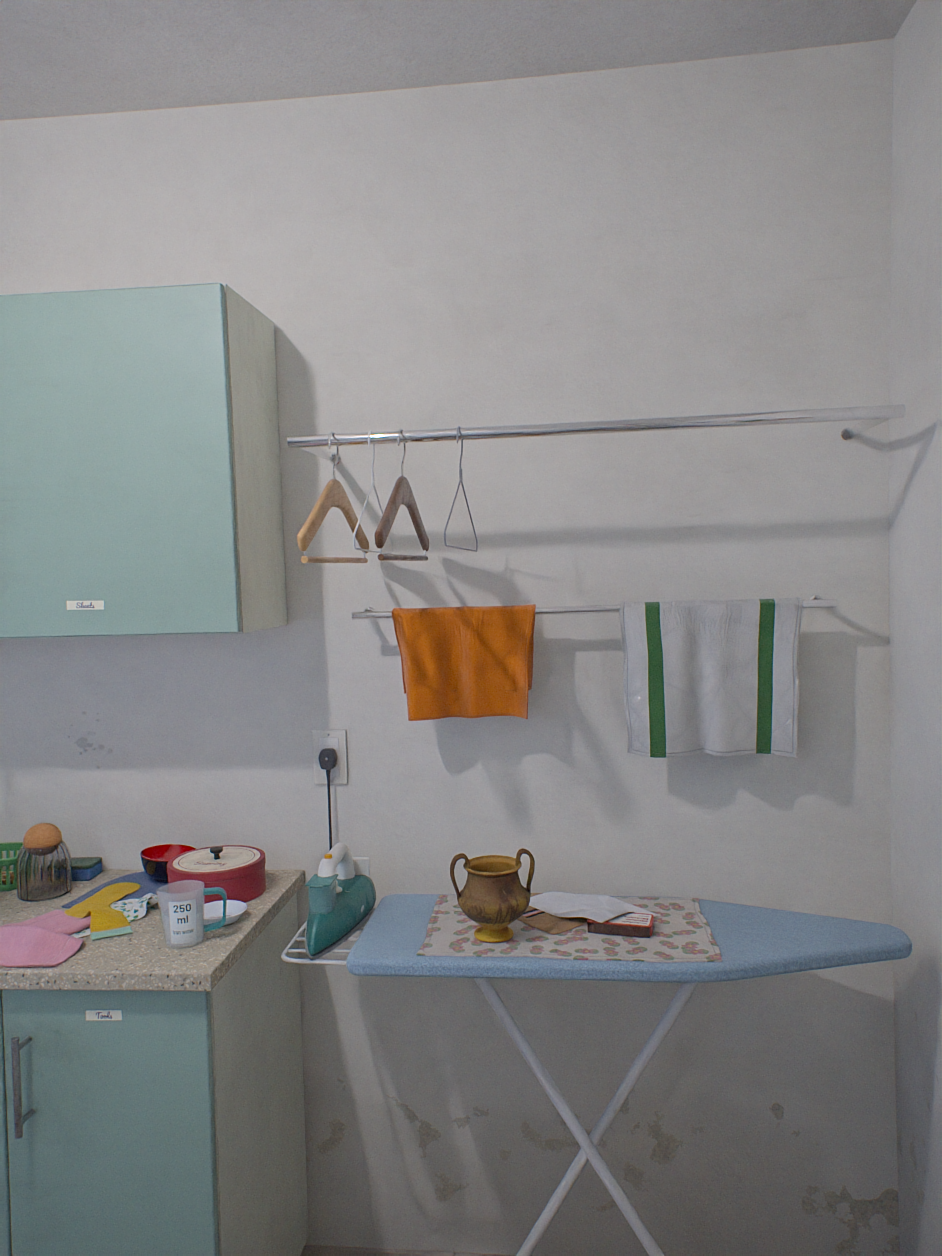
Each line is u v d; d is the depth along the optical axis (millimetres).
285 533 2017
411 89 1929
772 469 1894
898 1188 1954
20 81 1876
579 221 1907
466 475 1965
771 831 1939
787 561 1902
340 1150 2089
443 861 2022
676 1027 1987
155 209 2004
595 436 1930
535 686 1976
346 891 1816
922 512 1695
